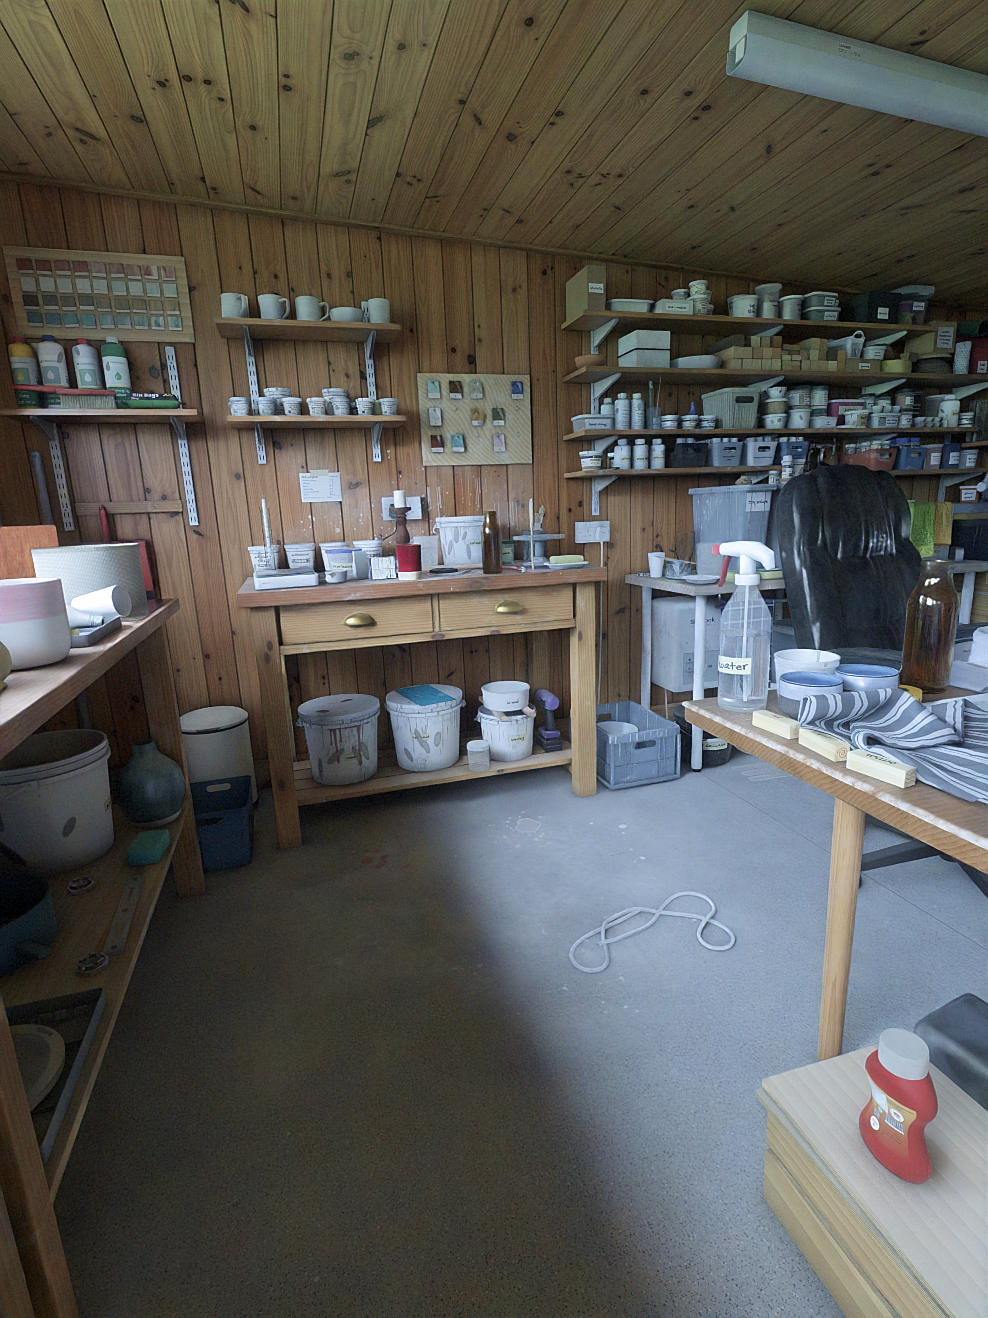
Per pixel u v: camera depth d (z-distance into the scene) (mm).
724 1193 1041
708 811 2325
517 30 1427
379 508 2604
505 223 2352
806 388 2923
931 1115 795
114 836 1665
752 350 2681
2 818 1431
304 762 2588
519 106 1688
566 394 2730
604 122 1751
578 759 2447
